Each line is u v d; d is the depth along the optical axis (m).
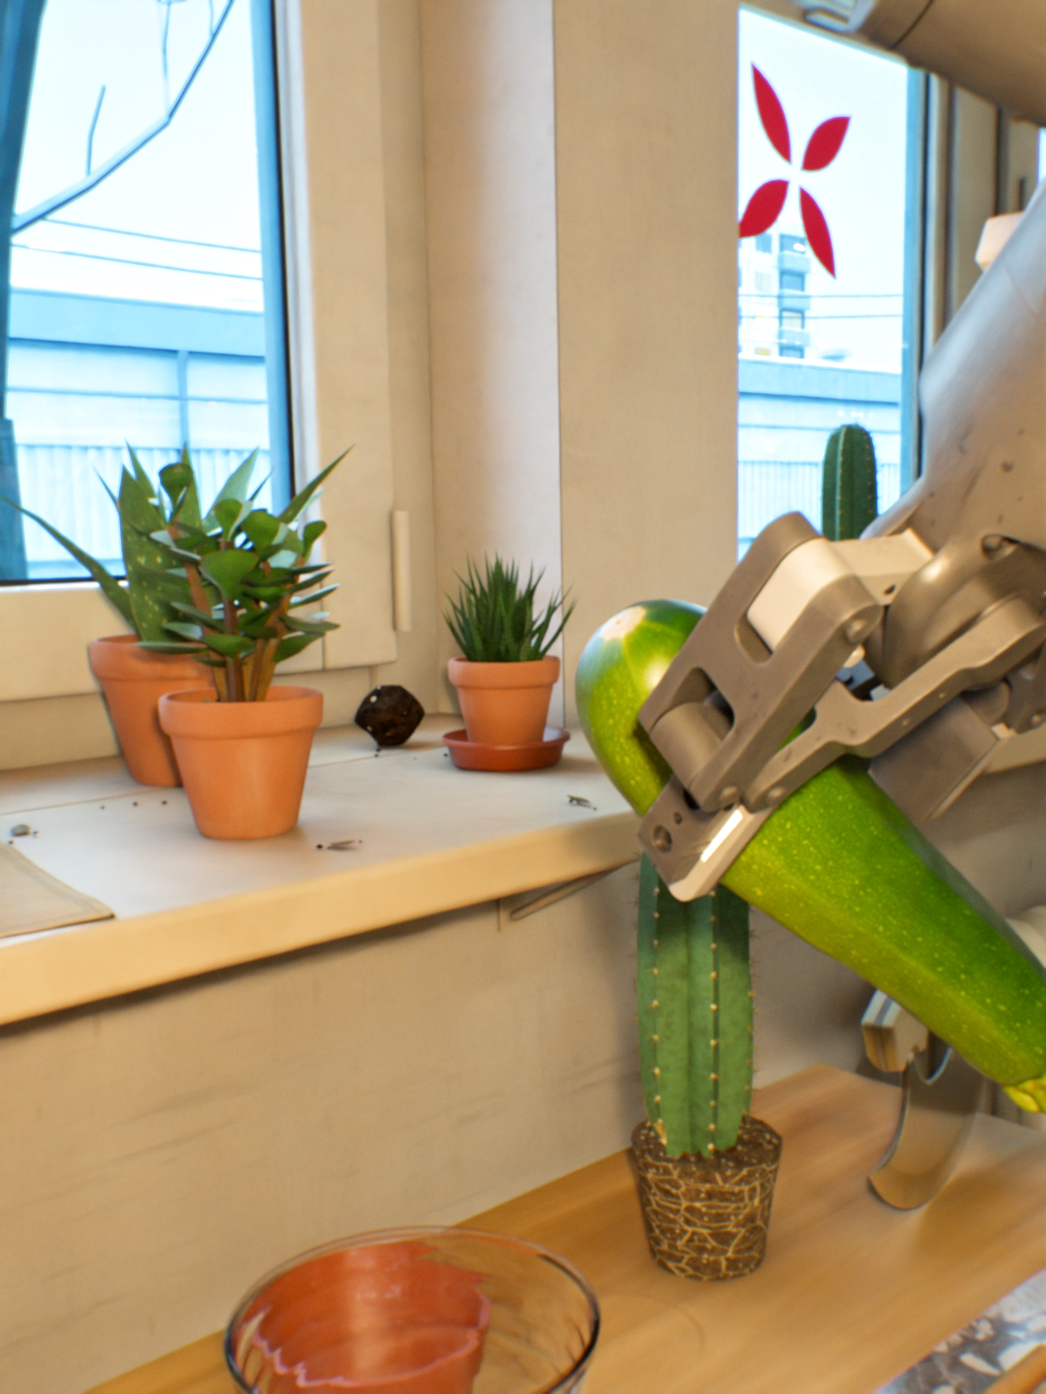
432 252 1.129
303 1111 0.942
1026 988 0.395
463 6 1.077
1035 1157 0.741
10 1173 0.809
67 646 0.934
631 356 1.094
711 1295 0.615
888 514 0.281
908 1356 0.569
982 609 0.289
